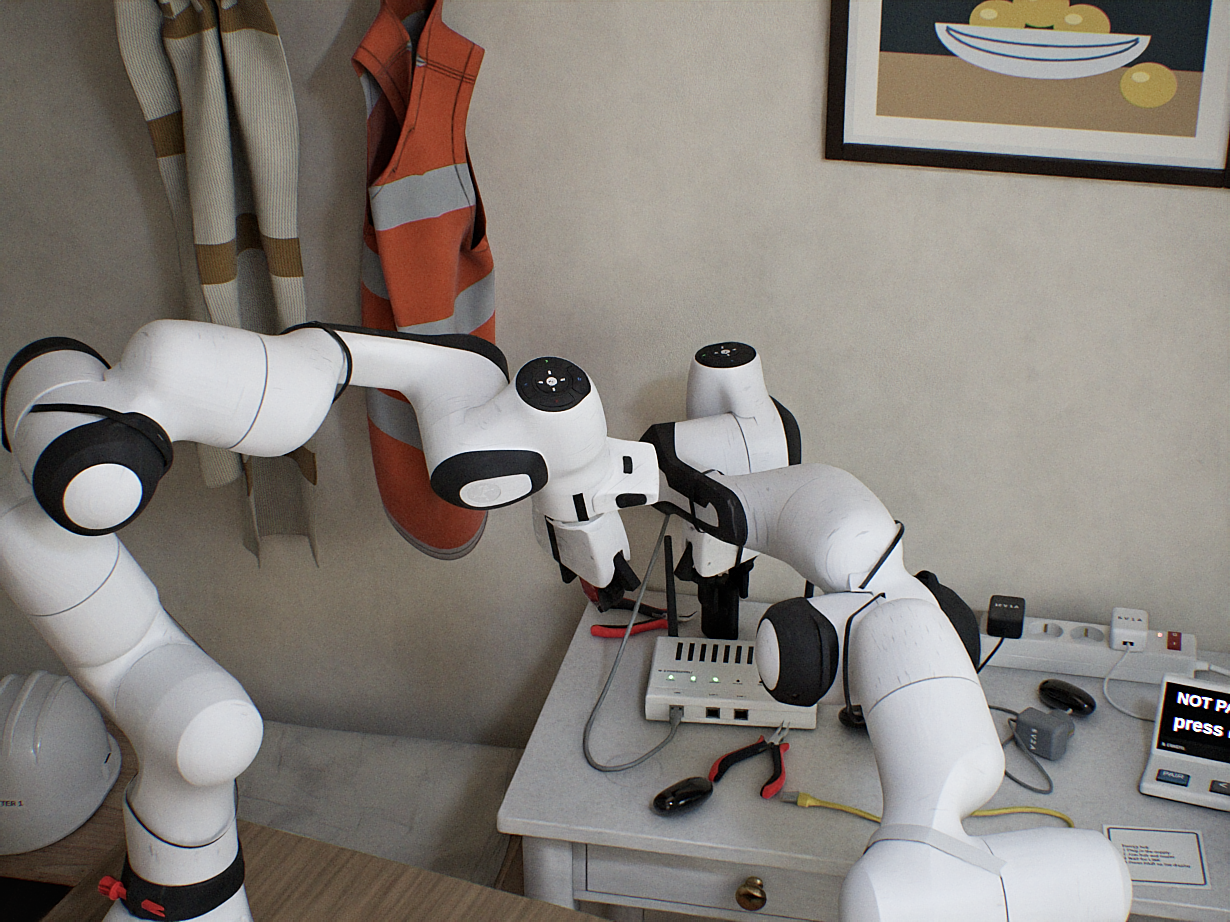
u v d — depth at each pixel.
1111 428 2.796
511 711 3.174
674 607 2.832
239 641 3.215
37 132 2.912
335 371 2.208
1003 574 2.918
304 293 2.837
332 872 2.621
